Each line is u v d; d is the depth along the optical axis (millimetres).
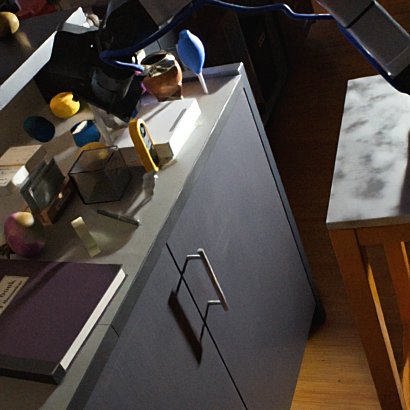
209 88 1526
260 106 2881
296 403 1822
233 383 1407
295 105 3097
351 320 1988
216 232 1370
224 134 1438
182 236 1236
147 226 1173
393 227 971
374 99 1219
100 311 1023
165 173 1294
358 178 1051
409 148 1069
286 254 1751
